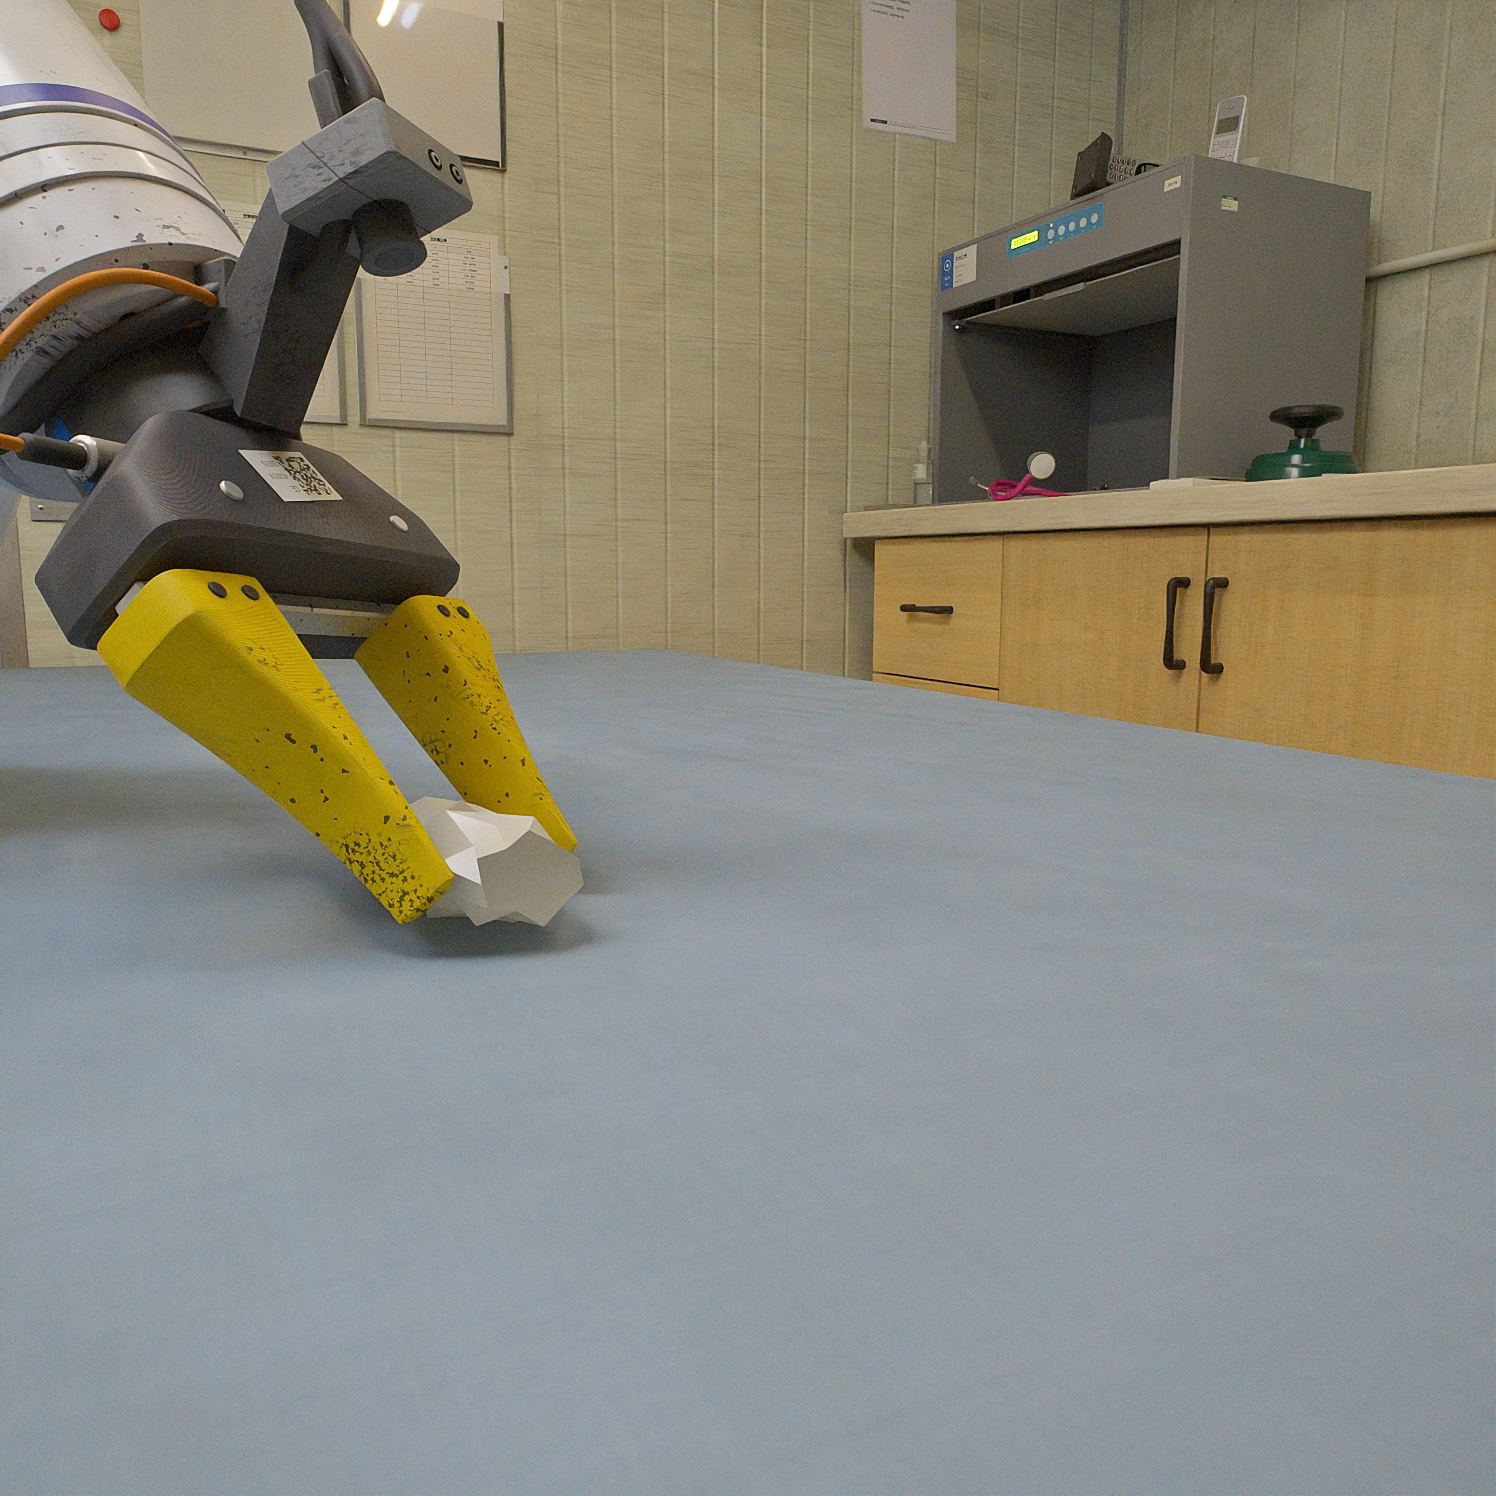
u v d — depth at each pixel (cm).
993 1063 21.7
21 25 31.7
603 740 62.4
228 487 28.1
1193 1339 13.9
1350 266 192.6
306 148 28.8
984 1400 12.9
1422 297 194.6
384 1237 16.0
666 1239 16.0
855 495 233.2
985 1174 17.7
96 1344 13.8
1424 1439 12.4
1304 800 46.6
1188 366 179.7
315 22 29.7
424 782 50.0
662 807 44.9
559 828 32.5
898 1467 12.0
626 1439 12.3
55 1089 20.6
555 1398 12.9
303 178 28.9
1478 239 186.1
